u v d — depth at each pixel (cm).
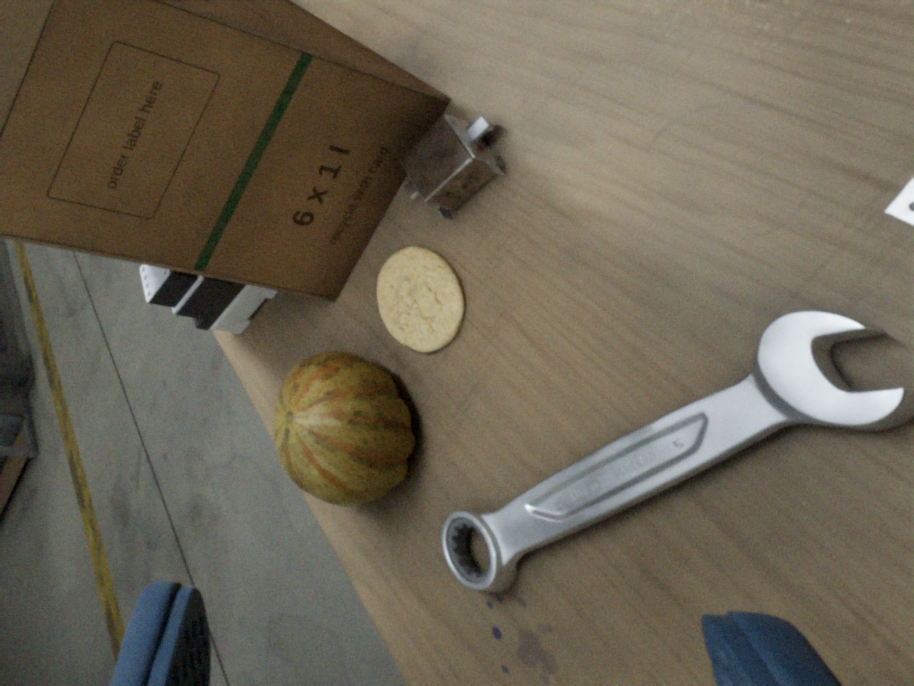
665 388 42.5
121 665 13.7
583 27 51.6
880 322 36.4
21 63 47.3
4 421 303.1
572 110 50.6
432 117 59.3
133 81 50.2
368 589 55.1
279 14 65.4
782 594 37.1
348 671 151.9
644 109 46.9
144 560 216.7
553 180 50.4
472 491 50.1
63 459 274.2
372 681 147.1
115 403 252.5
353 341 61.4
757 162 41.6
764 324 39.7
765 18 43.1
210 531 195.4
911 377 35.3
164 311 240.6
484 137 55.7
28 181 50.7
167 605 14.7
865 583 35.1
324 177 58.5
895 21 38.8
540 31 54.2
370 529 56.0
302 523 169.8
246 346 72.9
